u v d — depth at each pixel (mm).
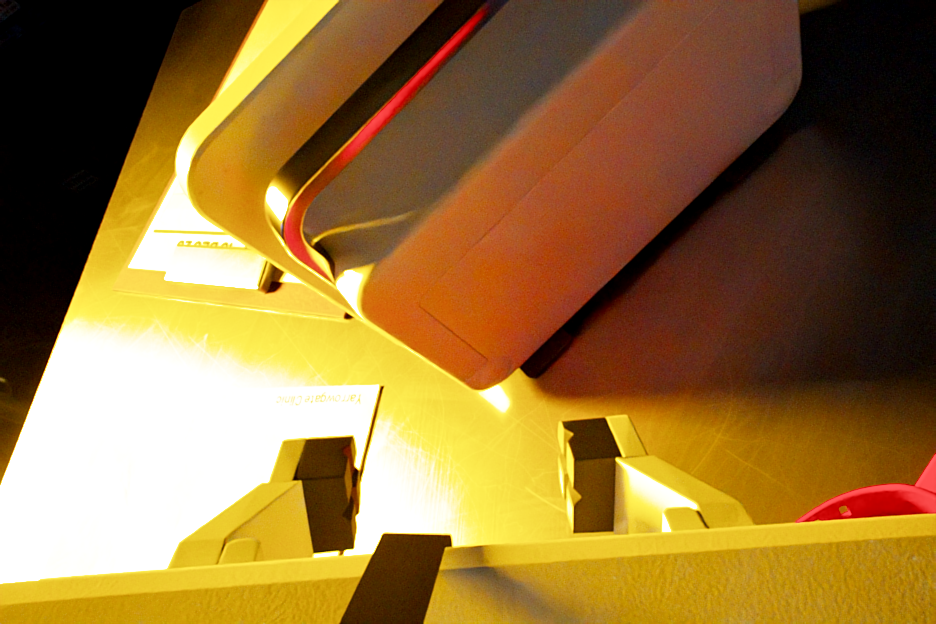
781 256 281
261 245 248
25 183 2010
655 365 287
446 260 234
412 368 349
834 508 222
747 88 271
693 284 294
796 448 248
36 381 830
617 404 287
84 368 494
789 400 256
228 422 396
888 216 267
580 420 153
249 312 432
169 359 451
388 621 88
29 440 488
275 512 133
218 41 618
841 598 94
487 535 290
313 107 226
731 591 96
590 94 223
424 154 227
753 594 96
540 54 222
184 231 501
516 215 240
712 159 290
